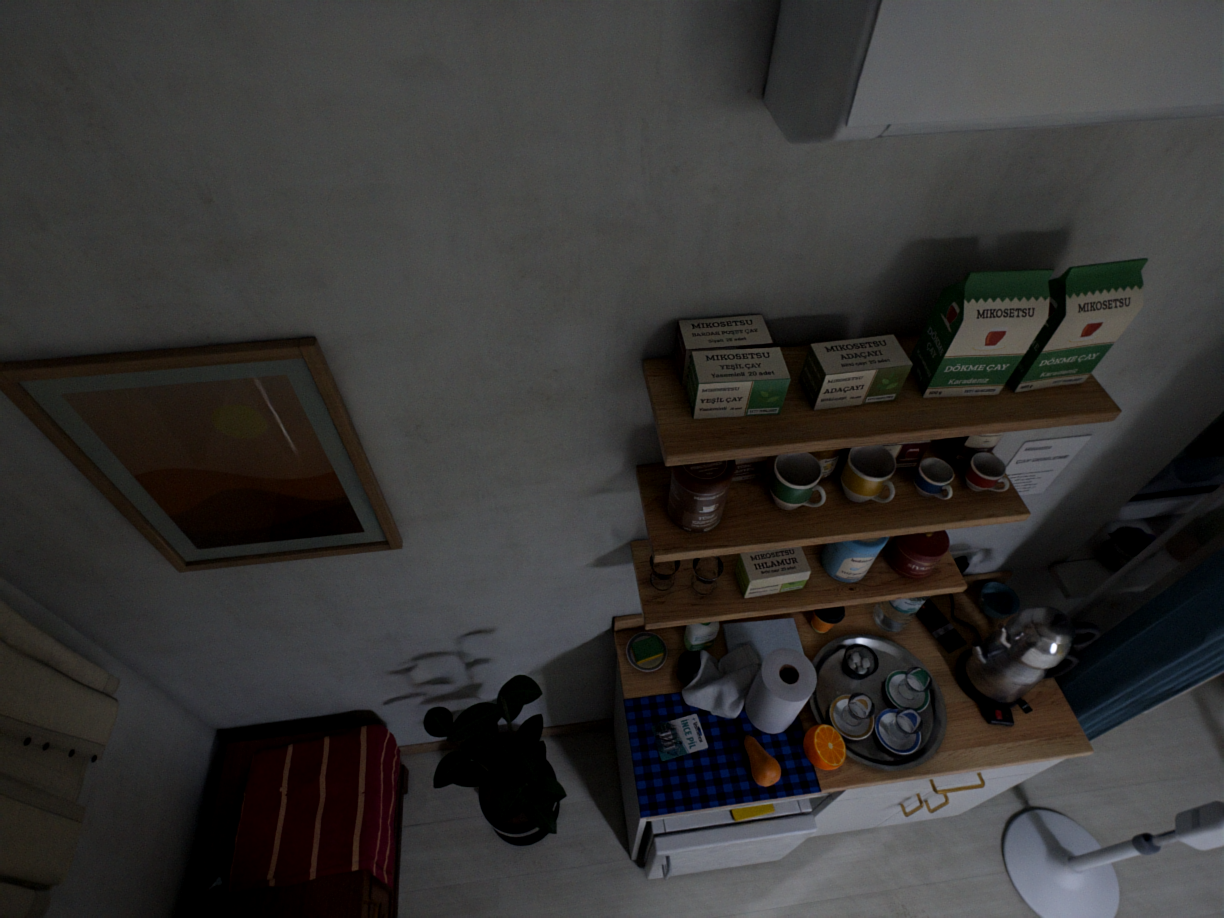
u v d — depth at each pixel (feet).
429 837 7.559
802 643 6.041
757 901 7.194
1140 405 4.529
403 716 7.223
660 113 2.616
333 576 4.894
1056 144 2.938
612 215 2.930
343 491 4.098
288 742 6.625
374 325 3.220
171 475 3.794
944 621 6.155
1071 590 6.122
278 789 6.328
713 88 2.569
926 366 3.381
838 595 4.754
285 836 6.106
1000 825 7.650
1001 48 1.888
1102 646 5.332
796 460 4.053
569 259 3.074
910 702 5.688
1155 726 8.333
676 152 2.746
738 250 3.154
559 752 8.123
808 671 5.108
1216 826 5.359
